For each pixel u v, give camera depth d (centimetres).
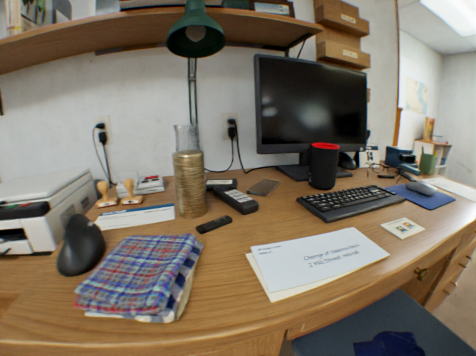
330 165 54.6
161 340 17.5
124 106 66.5
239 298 23.6
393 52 85.0
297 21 49.7
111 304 18.4
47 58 48.1
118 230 38.9
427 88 214.9
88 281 20.5
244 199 47.1
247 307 22.2
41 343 13.8
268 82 60.0
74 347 14.8
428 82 212.0
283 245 33.5
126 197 52.3
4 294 25.7
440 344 31.1
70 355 15.1
